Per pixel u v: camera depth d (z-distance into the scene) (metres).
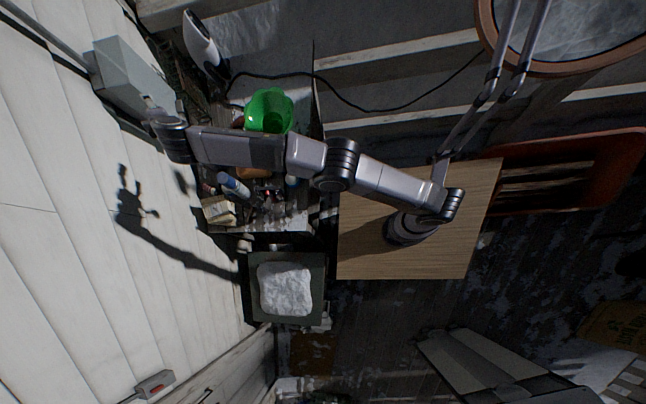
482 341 1.056
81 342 0.490
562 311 1.317
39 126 0.384
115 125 0.496
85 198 0.461
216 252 0.948
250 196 0.747
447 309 1.473
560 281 1.253
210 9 0.480
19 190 0.369
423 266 0.888
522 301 1.347
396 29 0.704
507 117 0.854
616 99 0.753
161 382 0.682
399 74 0.672
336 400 2.052
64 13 0.396
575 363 1.440
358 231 0.884
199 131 0.299
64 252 0.438
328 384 2.058
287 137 0.301
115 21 0.472
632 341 1.078
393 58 0.621
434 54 0.607
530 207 1.111
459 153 1.098
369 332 1.696
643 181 0.998
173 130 0.294
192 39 0.494
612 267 1.166
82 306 0.481
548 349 1.439
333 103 0.944
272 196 0.714
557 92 0.707
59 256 0.432
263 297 1.111
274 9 0.717
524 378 0.758
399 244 0.833
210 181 0.756
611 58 0.338
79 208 0.454
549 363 1.480
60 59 0.401
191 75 0.583
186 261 0.779
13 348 0.388
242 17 0.744
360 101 0.922
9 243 0.371
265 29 0.760
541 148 0.973
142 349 0.645
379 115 0.976
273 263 1.024
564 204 1.075
